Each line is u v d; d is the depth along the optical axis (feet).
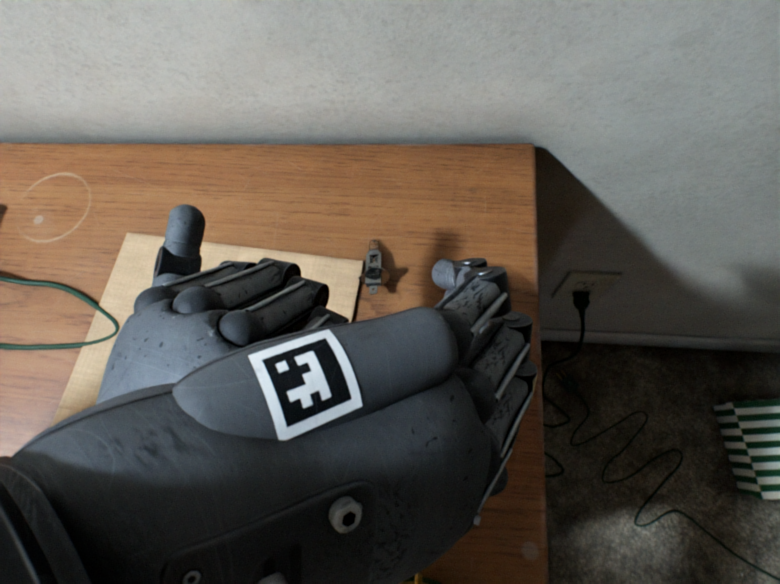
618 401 3.176
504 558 0.911
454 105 1.142
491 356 0.433
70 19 0.992
